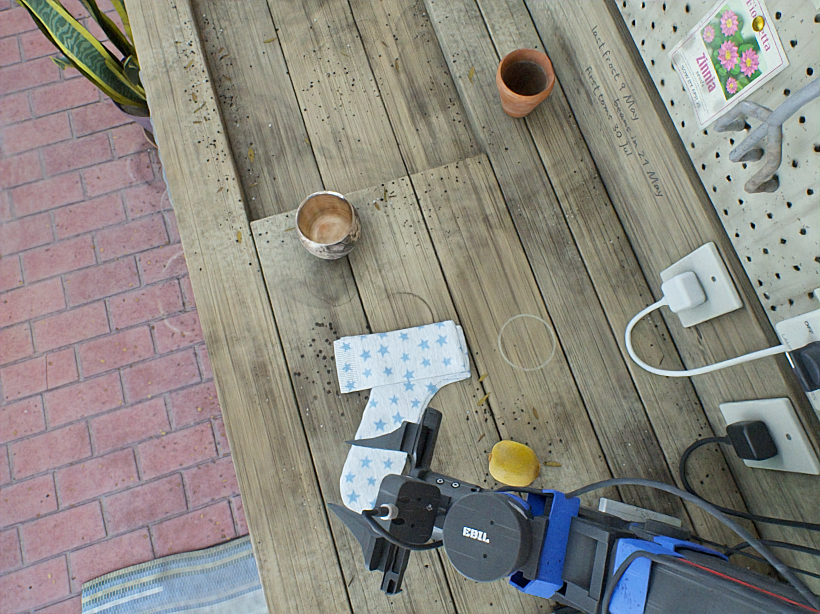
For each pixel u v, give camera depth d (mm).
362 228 720
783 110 385
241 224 721
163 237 1644
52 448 1499
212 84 782
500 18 798
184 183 735
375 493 637
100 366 1552
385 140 784
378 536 513
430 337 677
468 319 692
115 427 1513
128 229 1650
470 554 413
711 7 476
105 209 1666
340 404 666
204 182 735
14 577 1424
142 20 795
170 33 790
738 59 463
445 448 654
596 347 684
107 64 1301
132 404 1530
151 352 1562
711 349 614
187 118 758
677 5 516
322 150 780
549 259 711
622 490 644
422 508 448
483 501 422
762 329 526
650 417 664
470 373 675
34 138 1721
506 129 755
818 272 451
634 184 665
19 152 1710
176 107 762
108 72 1321
